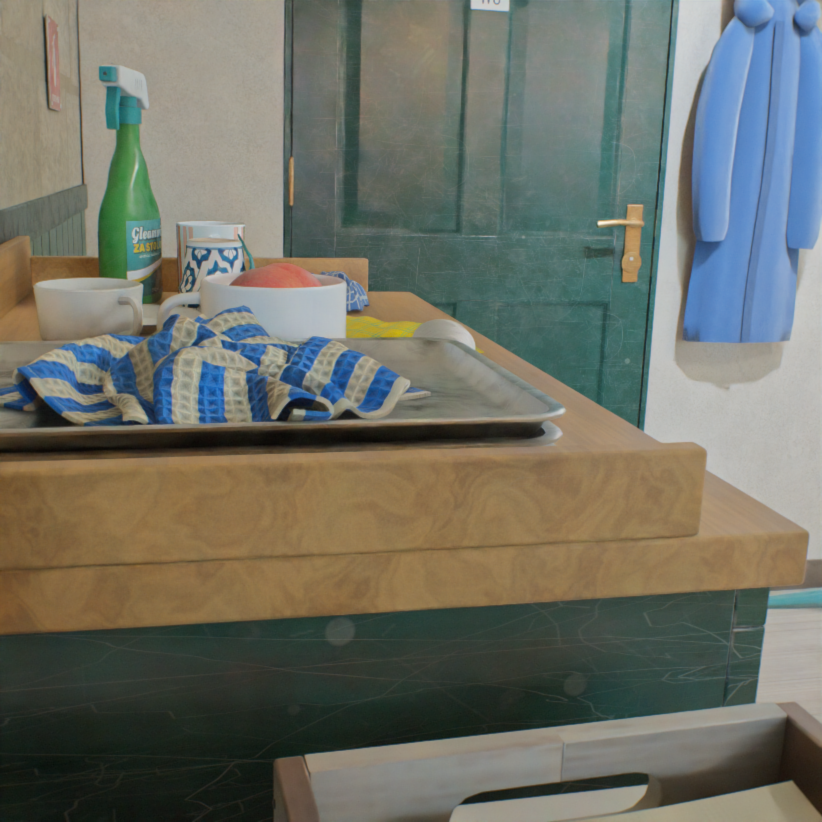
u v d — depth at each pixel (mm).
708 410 2810
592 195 2601
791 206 2628
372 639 491
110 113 1143
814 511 2961
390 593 479
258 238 2448
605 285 2663
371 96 2429
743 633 536
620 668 525
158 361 596
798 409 2870
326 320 827
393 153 2472
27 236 1294
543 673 516
